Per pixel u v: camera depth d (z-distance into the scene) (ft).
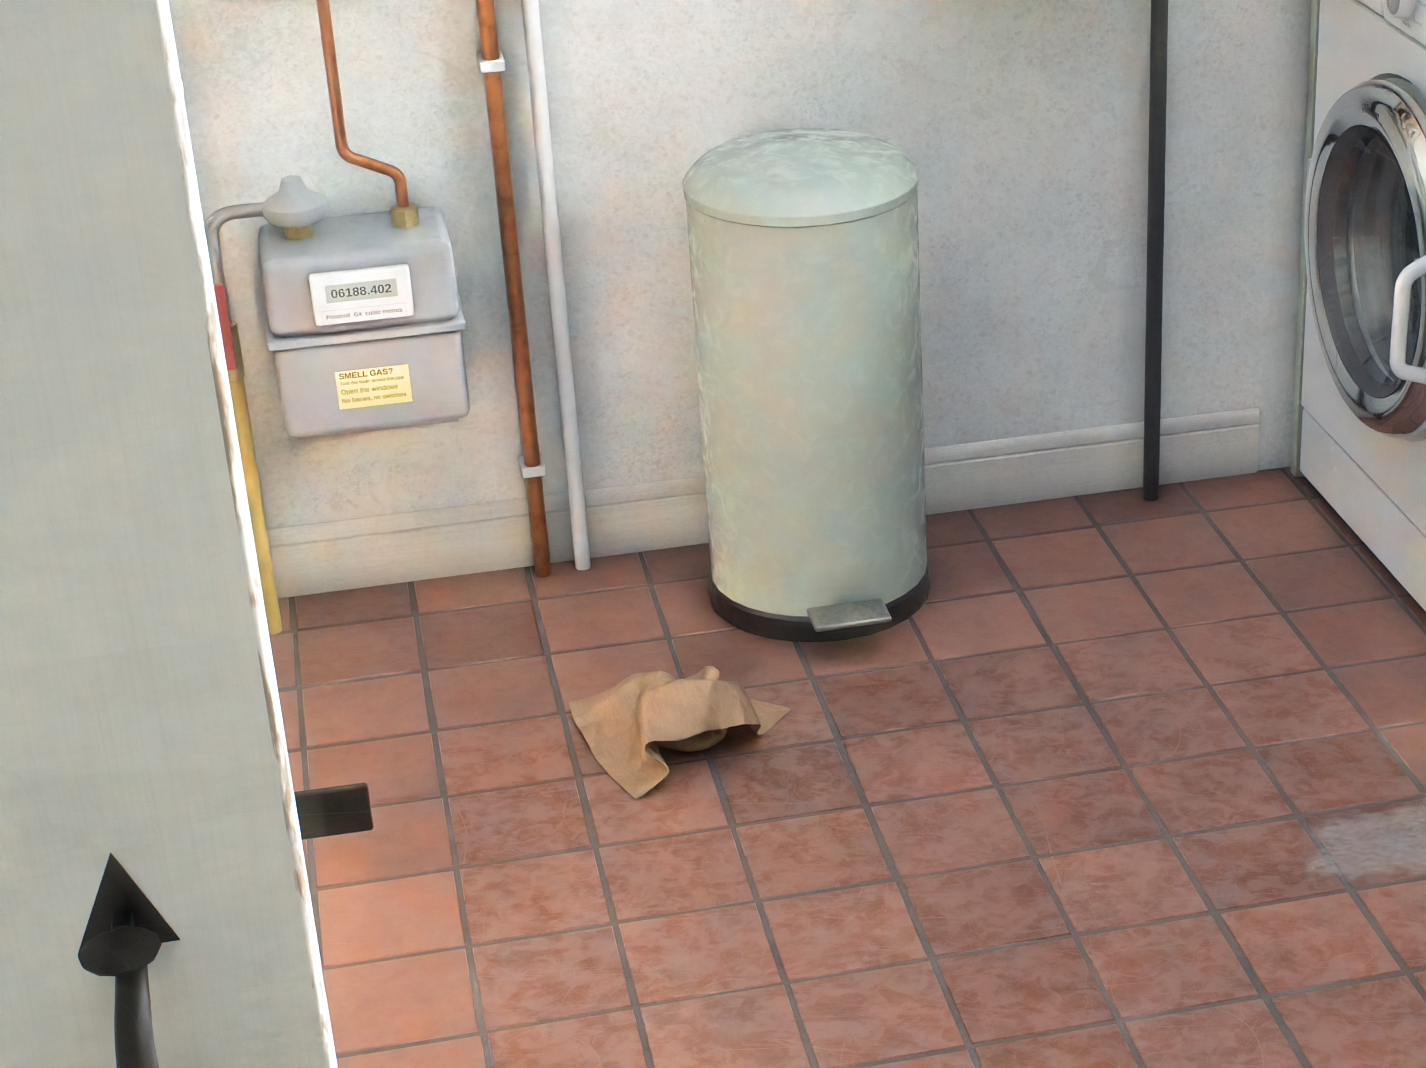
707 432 11.278
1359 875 9.739
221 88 10.850
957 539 12.275
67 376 3.177
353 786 3.633
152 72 3.038
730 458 11.176
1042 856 9.909
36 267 3.110
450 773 10.528
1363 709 10.812
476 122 11.168
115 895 3.502
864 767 10.495
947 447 12.393
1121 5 11.624
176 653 3.372
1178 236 12.196
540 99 11.055
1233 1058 8.796
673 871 9.867
